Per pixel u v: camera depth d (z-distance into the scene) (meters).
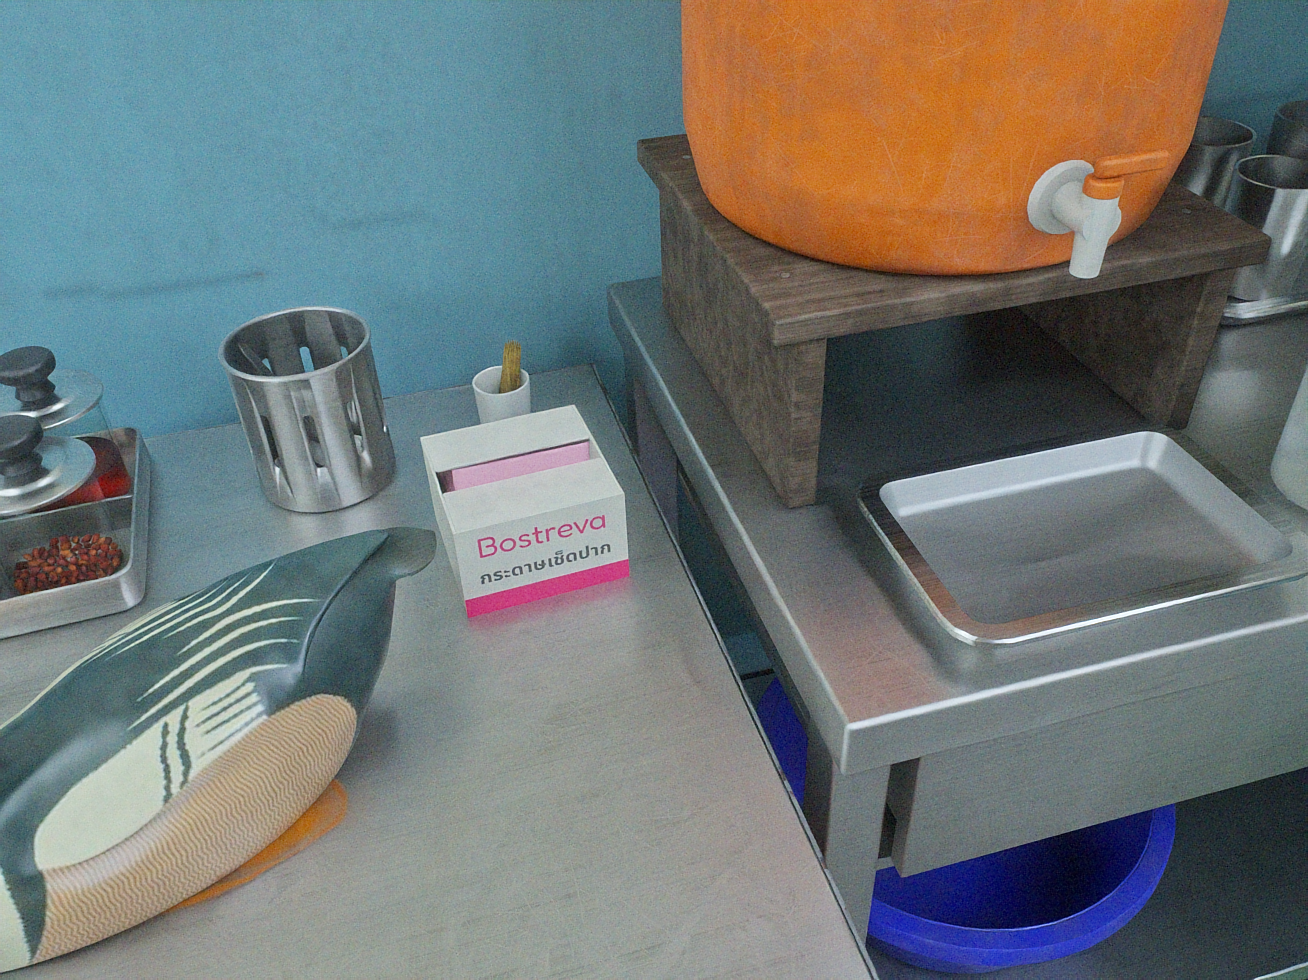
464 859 0.577
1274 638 0.619
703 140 0.680
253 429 0.777
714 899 0.554
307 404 0.757
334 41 0.797
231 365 0.775
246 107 0.806
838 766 0.586
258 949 0.540
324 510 0.810
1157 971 0.999
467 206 0.893
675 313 0.886
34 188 0.800
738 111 0.636
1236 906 1.047
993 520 0.683
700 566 1.193
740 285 0.659
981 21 0.545
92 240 0.831
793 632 0.620
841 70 0.578
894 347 0.860
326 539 0.788
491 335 0.966
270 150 0.828
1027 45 0.551
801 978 0.520
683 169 0.791
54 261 0.832
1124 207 0.634
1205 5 0.582
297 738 0.571
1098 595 0.628
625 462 0.852
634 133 0.896
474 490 0.713
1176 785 0.716
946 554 0.659
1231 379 0.810
